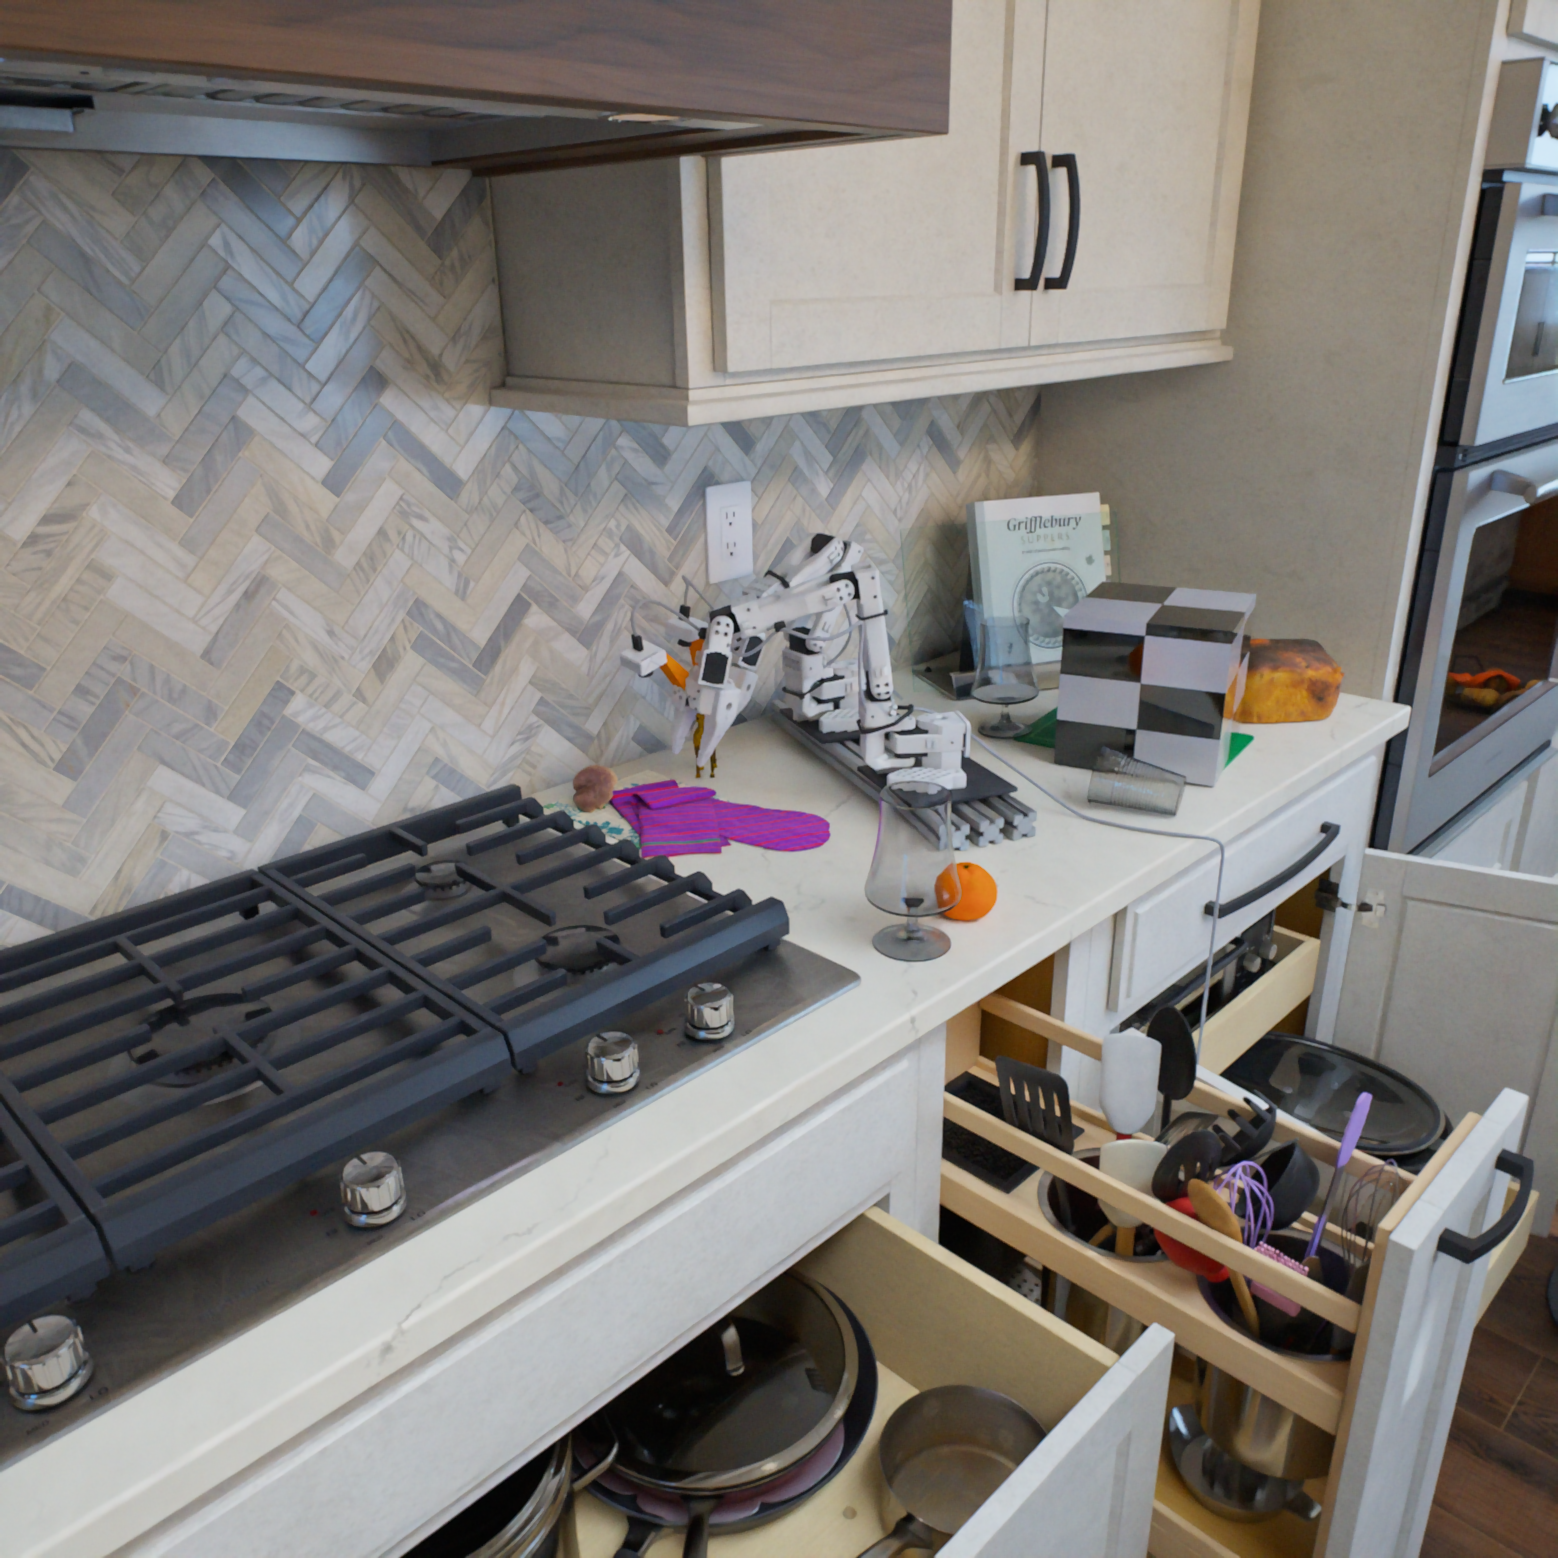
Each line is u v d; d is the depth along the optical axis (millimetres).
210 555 1207
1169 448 1955
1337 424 1772
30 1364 695
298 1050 954
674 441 1567
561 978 1050
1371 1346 953
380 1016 999
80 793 1178
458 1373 839
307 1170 864
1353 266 1702
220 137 1098
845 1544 1081
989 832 1385
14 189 1026
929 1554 1029
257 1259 811
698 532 1632
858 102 877
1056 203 1470
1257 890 1541
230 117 1092
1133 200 1593
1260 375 1828
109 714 1178
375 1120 894
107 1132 865
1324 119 1678
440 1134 927
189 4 577
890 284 1323
